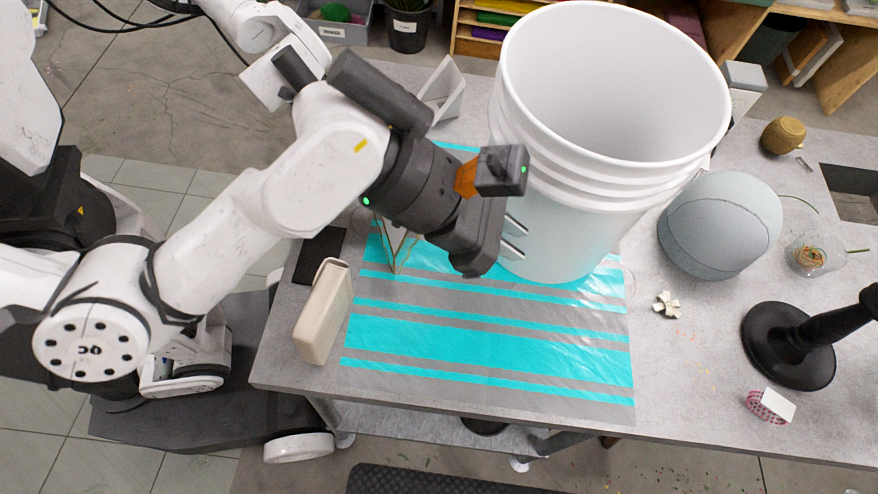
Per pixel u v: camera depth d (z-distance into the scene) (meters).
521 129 0.589
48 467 1.399
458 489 1.466
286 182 0.371
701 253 0.852
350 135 0.370
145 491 1.392
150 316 0.408
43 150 0.582
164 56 2.294
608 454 1.569
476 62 2.488
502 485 1.489
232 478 1.430
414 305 0.815
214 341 1.148
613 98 0.802
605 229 0.681
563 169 0.583
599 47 0.743
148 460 1.432
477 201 0.499
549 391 0.763
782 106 2.550
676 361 0.810
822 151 1.107
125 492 1.386
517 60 0.706
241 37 0.685
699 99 0.666
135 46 2.309
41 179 0.589
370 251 0.859
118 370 0.400
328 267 0.701
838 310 0.729
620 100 0.797
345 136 0.369
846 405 0.799
